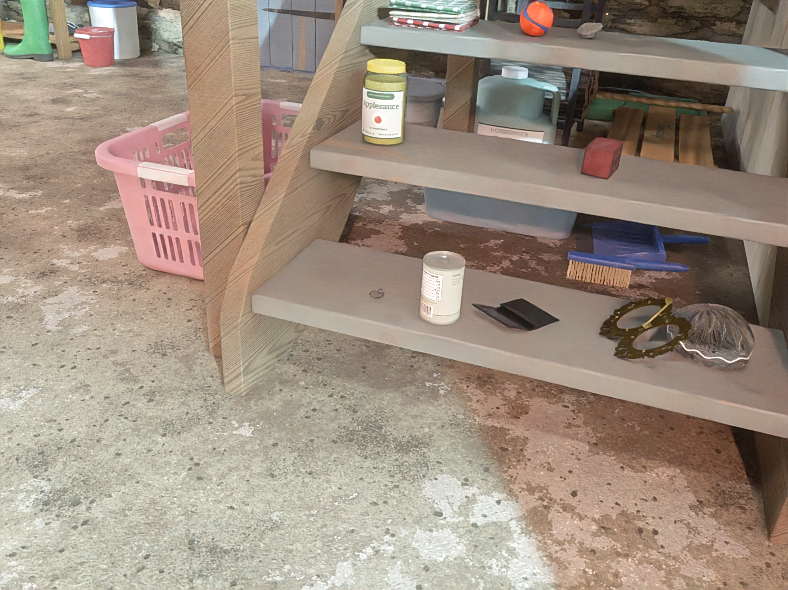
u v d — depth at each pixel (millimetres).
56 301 1552
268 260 1265
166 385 1303
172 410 1241
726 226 1135
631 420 1279
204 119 1166
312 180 1373
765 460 1146
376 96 1316
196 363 1370
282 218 1284
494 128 2396
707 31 3126
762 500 1115
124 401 1256
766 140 1984
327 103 1367
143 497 1057
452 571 966
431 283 1135
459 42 1384
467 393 1327
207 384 1312
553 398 1326
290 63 3806
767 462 1132
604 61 1310
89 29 3725
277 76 3700
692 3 3091
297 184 1314
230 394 1289
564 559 993
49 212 1982
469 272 1340
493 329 1159
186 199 1530
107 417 1215
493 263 1830
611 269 1747
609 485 1128
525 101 2331
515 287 1295
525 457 1177
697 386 1043
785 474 1026
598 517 1067
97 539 984
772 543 1038
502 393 1332
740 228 1129
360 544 999
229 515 1034
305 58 3765
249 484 1092
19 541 975
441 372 1384
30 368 1329
